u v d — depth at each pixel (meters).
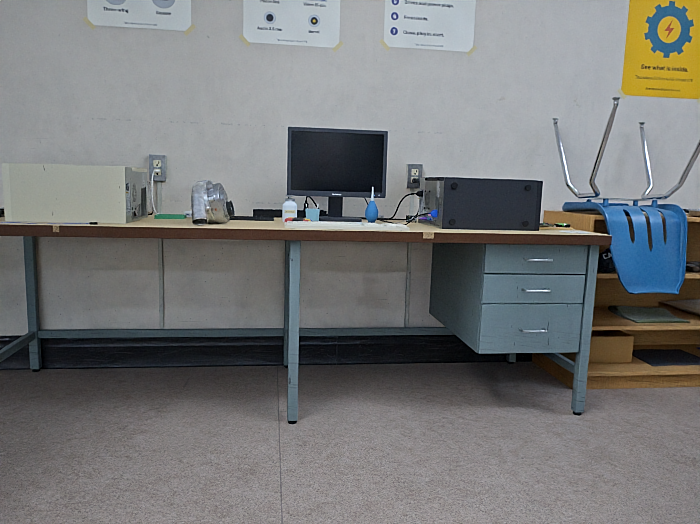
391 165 2.734
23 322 2.604
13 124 2.476
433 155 2.755
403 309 2.850
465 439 2.034
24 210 1.952
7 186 1.933
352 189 2.490
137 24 2.485
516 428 2.140
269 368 2.739
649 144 2.903
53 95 2.481
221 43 2.546
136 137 2.554
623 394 2.532
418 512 1.571
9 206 1.944
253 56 2.573
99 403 2.256
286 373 2.675
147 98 2.537
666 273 2.399
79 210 1.977
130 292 2.651
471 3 2.672
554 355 2.457
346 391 2.467
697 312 2.746
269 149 2.643
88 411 2.177
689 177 2.961
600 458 1.920
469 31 2.690
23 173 1.934
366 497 1.638
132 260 2.631
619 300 2.983
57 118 2.497
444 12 2.661
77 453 1.846
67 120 2.504
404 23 2.643
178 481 1.694
